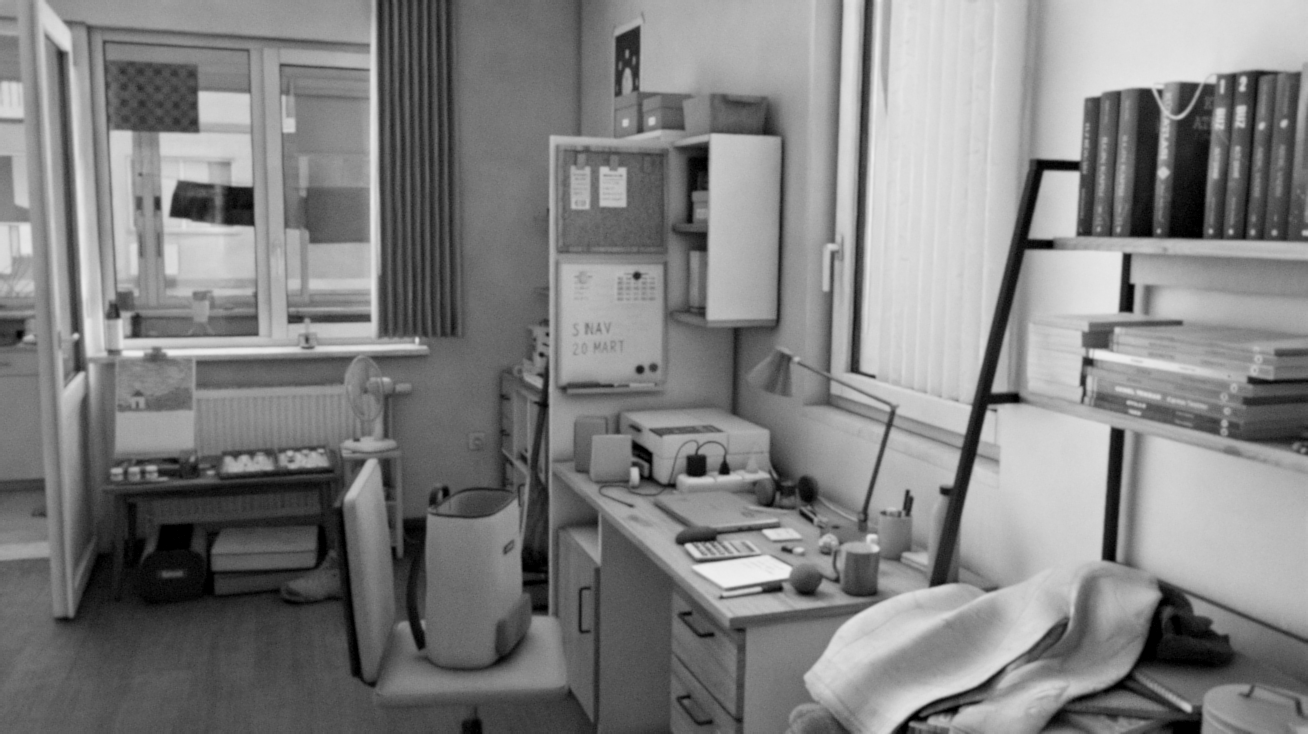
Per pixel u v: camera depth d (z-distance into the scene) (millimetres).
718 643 2230
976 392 1858
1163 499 1901
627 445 3181
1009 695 1563
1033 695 1537
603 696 3157
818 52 3066
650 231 3463
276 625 4060
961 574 2394
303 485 4498
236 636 3948
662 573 3170
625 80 4668
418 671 2533
